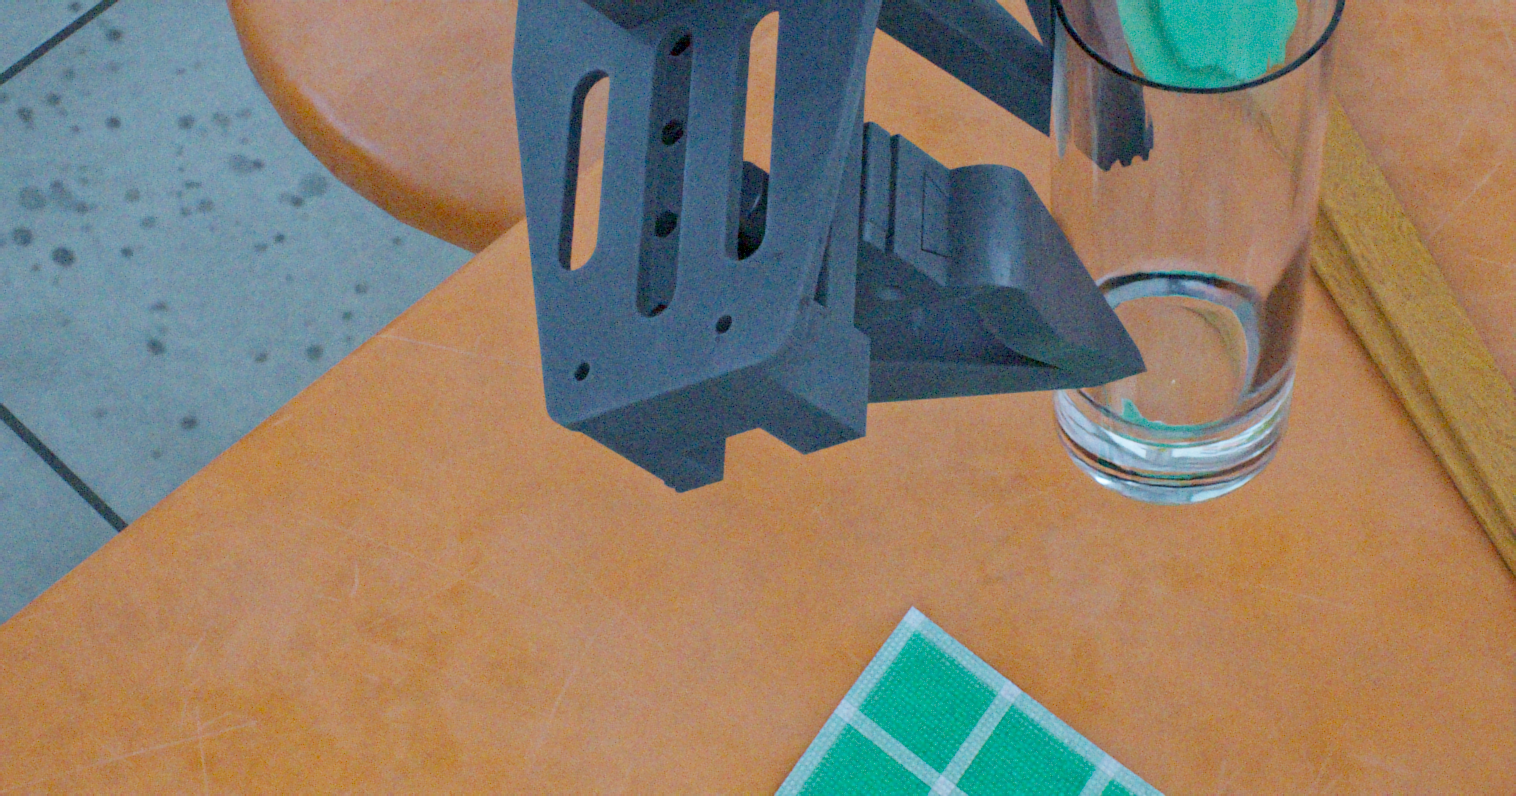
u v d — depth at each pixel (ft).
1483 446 3.534
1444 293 3.611
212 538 3.511
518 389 3.589
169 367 6.510
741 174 1.934
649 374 1.907
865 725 3.421
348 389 3.588
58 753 3.407
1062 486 3.544
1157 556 3.510
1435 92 3.758
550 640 3.464
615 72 2.004
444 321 3.624
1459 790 3.400
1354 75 3.767
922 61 3.771
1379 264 3.624
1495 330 3.628
